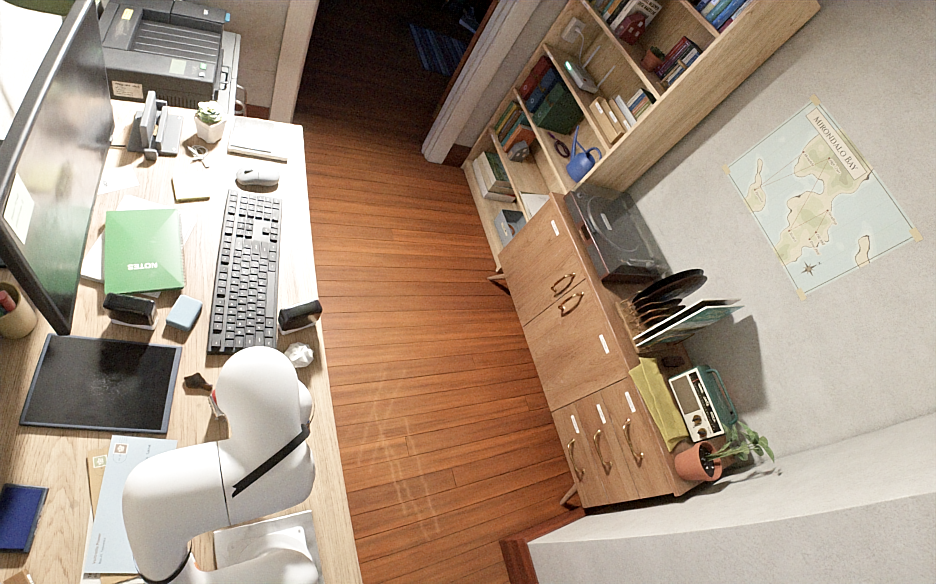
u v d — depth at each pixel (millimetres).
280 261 951
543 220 1854
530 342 1936
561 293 1761
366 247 2027
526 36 1990
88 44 548
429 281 2115
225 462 335
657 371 1504
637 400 1419
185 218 868
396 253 2101
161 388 693
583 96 1871
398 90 2850
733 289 1549
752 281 1485
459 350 1992
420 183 2458
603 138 1719
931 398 1000
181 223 848
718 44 1268
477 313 2165
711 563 890
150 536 292
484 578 1503
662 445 1343
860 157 1156
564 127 2167
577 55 2138
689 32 1617
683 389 1458
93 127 623
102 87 646
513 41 1978
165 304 774
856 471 836
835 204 1231
